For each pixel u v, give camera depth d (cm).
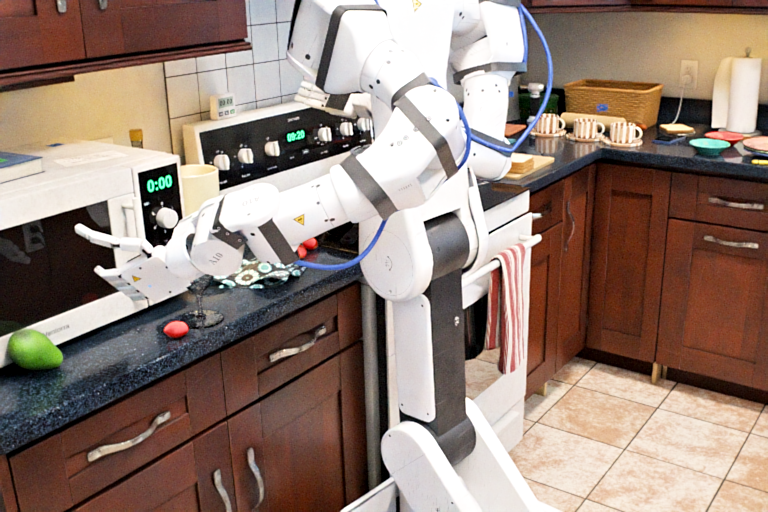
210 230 120.7
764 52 321.0
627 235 309.4
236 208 121.6
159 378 153.4
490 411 253.5
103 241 128.1
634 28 348.0
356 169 120.2
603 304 322.5
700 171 288.2
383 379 206.6
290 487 190.8
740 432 288.1
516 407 270.1
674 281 302.7
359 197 119.6
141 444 150.7
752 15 319.8
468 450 174.2
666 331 310.0
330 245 203.4
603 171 306.9
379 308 200.7
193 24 182.7
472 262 170.1
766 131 325.0
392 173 117.2
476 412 176.9
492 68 161.0
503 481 173.4
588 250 316.4
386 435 171.1
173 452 157.7
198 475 164.2
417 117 118.3
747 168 273.9
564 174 278.2
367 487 216.4
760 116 326.8
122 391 141.4
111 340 154.3
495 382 252.8
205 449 164.5
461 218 162.7
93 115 203.5
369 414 210.0
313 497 198.9
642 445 282.5
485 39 162.3
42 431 129.6
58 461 136.3
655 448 280.4
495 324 236.0
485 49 162.1
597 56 360.8
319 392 192.3
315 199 120.8
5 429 124.7
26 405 131.5
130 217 157.7
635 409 305.3
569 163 280.5
